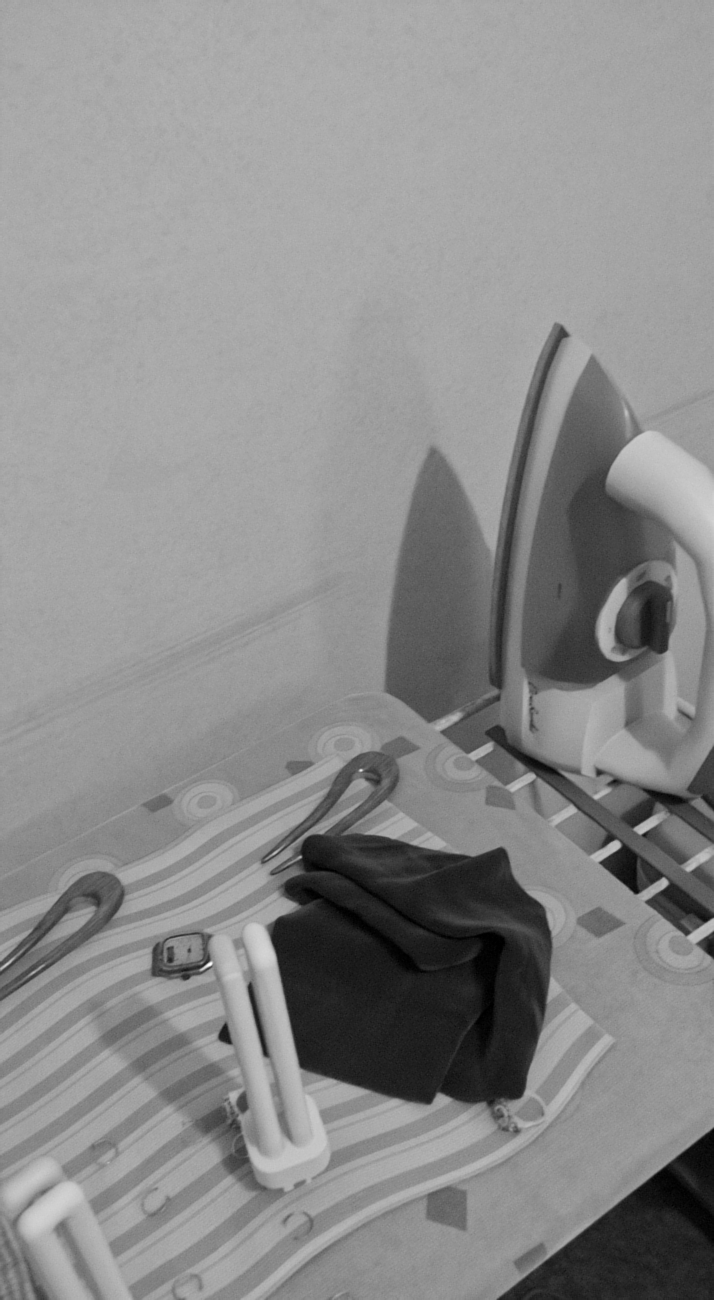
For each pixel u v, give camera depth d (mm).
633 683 759
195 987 665
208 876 724
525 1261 545
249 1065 502
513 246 821
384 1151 580
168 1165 586
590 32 776
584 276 869
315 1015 641
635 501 655
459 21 720
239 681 863
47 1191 416
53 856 754
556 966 654
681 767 723
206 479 769
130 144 646
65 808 828
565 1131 581
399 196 753
